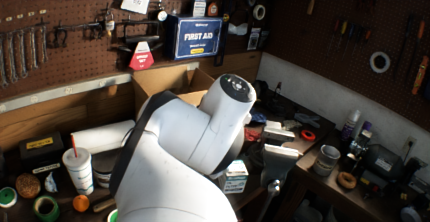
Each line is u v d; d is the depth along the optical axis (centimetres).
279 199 203.3
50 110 90.7
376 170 98.5
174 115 37.8
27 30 69.5
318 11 139.6
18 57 70.9
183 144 37.6
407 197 95.6
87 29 84.0
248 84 43.1
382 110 126.0
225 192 88.1
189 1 116.5
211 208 17.5
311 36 147.9
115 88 110.4
